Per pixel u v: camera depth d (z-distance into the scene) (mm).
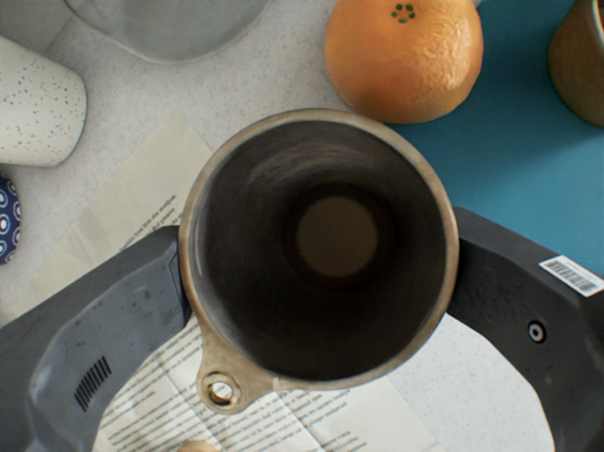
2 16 158
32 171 199
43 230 197
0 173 204
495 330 74
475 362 138
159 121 173
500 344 73
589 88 102
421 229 109
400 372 146
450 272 76
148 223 175
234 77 162
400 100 108
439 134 139
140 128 176
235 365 88
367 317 121
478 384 138
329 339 114
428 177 76
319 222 153
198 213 97
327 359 99
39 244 198
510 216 133
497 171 134
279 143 104
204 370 90
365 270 149
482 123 135
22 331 57
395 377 147
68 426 52
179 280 92
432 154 140
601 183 122
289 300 136
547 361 58
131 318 78
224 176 100
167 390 175
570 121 125
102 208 183
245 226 129
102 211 183
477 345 138
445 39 96
